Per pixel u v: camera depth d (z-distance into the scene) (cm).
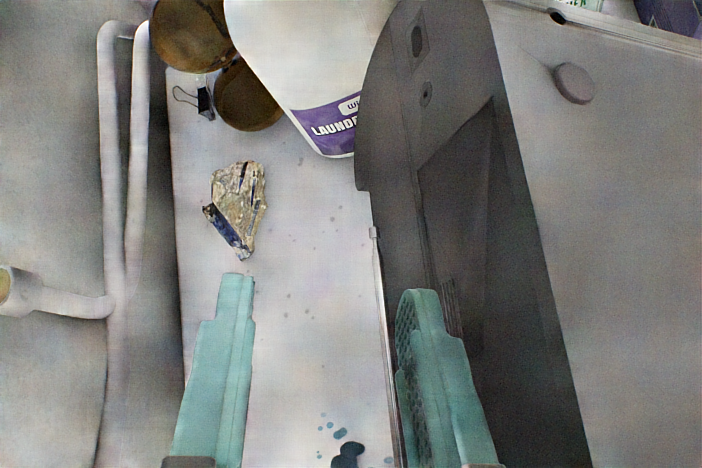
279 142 52.3
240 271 49.0
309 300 46.0
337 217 47.7
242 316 15.7
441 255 20.6
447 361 15.6
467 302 18.8
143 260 52.0
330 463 41.1
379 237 25.5
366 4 38.9
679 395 15.1
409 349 17.4
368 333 43.5
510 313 16.5
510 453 16.2
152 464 45.1
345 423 41.8
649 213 17.6
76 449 37.8
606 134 18.3
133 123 48.7
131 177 47.1
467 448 13.4
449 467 13.0
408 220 23.4
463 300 19.0
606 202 17.0
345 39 34.4
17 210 38.6
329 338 44.4
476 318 18.2
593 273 15.6
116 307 40.4
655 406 14.6
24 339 36.2
